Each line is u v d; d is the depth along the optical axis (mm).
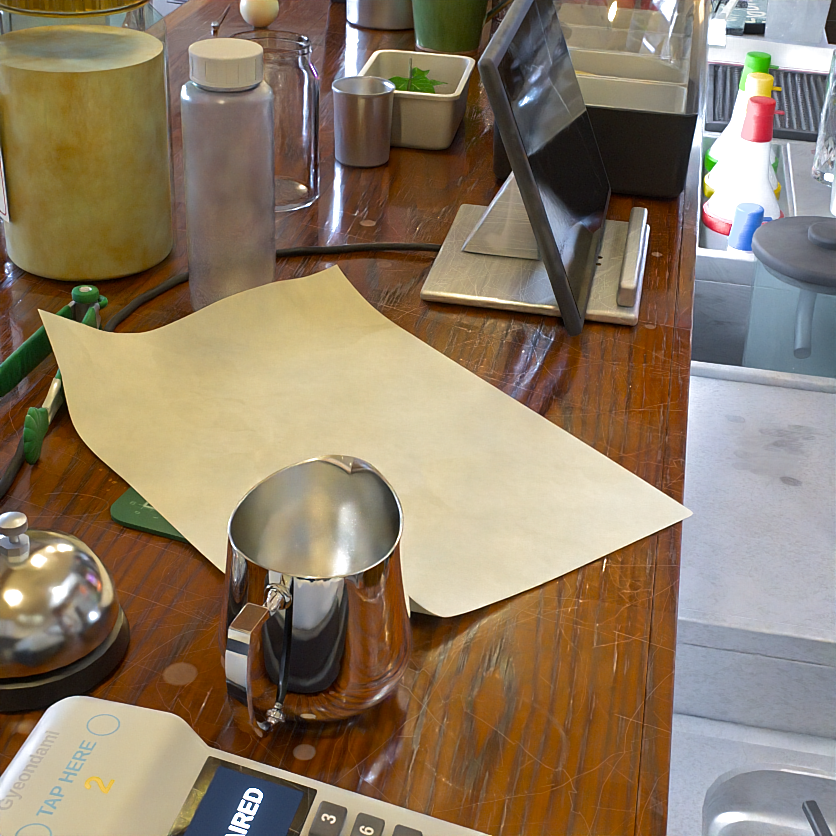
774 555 936
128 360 791
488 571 632
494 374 805
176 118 1186
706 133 1782
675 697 892
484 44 1436
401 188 1062
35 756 437
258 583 508
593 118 1032
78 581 550
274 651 516
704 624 859
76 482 688
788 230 1293
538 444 735
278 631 512
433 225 1000
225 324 830
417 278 918
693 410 1106
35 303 861
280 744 534
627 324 863
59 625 539
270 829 436
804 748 872
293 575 500
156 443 718
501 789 518
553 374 808
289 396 767
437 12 1372
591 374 810
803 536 957
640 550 657
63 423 737
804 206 1567
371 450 718
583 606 617
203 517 659
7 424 733
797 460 1045
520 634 598
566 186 871
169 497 673
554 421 760
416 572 628
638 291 891
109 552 638
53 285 885
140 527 652
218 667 572
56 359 739
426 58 1214
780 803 870
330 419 744
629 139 1035
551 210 813
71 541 569
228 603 529
